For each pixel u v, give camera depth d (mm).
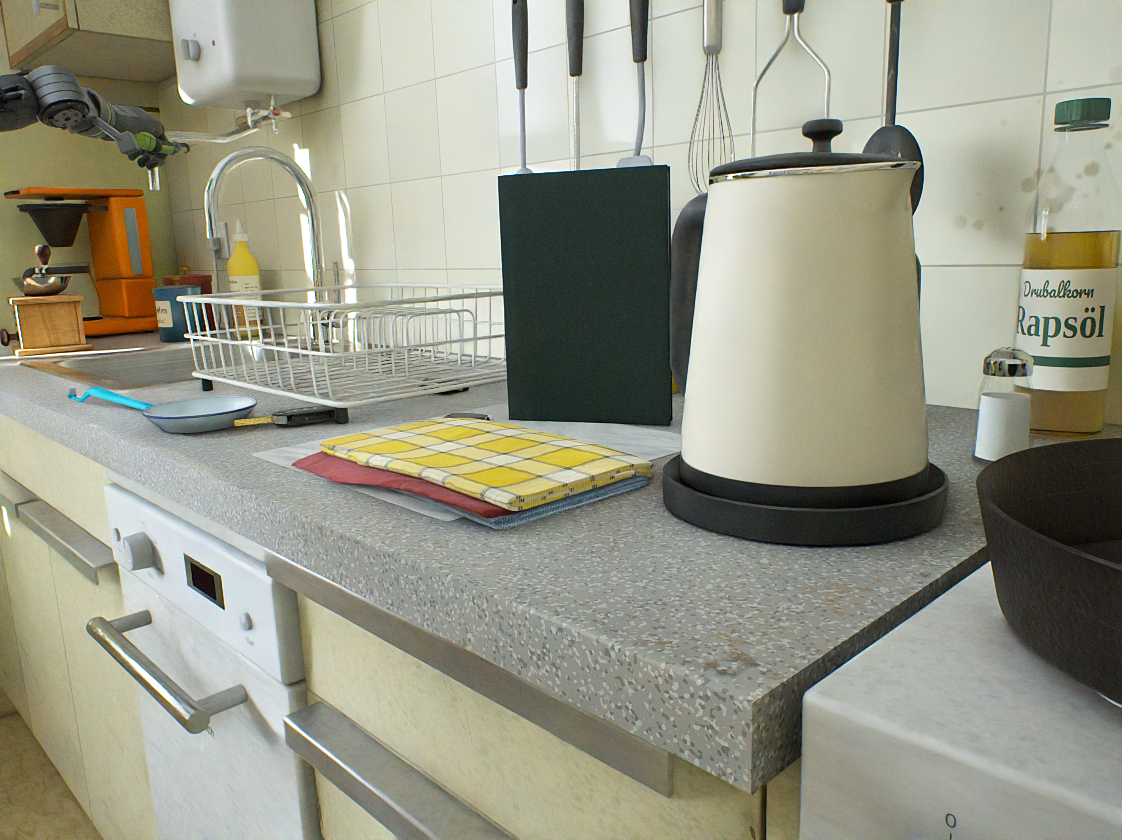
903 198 483
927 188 849
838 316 485
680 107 1045
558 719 429
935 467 566
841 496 495
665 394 816
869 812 320
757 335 500
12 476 1470
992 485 401
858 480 495
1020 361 625
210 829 946
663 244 788
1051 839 273
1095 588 291
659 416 822
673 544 505
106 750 1296
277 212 1834
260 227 1902
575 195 806
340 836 727
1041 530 431
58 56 1862
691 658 367
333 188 1654
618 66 1104
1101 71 730
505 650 442
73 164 2086
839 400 489
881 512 488
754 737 335
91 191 1926
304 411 891
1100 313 686
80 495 1163
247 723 809
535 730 502
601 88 1130
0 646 1857
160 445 822
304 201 1743
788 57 933
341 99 1583
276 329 1927
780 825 381
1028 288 712
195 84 1588
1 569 1695
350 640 654
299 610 712
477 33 1287
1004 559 344
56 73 1160
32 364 1479
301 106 1691
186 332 1817
